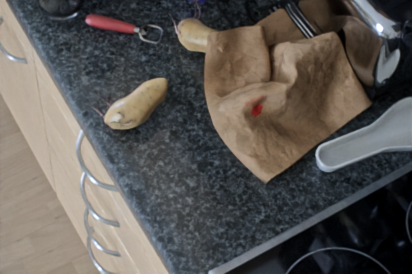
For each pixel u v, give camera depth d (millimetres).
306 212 1253
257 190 1267
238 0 1473
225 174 1278
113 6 1444
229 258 1203
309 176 1288
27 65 1664
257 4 1471
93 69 1367
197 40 1349
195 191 1259
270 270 1193
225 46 1330
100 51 1388
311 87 1314
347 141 1317
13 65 1827
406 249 1226
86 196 1524
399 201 1270
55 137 1721
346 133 1336
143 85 1285
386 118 1347
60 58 1375
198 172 1277
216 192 1260
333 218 1246
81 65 1370
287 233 1227
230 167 1286
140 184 1258
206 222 1232
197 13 1449
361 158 1291
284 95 1283
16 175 2271
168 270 1210
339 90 1339
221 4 1465
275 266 1197
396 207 1264
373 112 1363
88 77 1358
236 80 1367
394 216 1255
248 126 1278
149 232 1221
